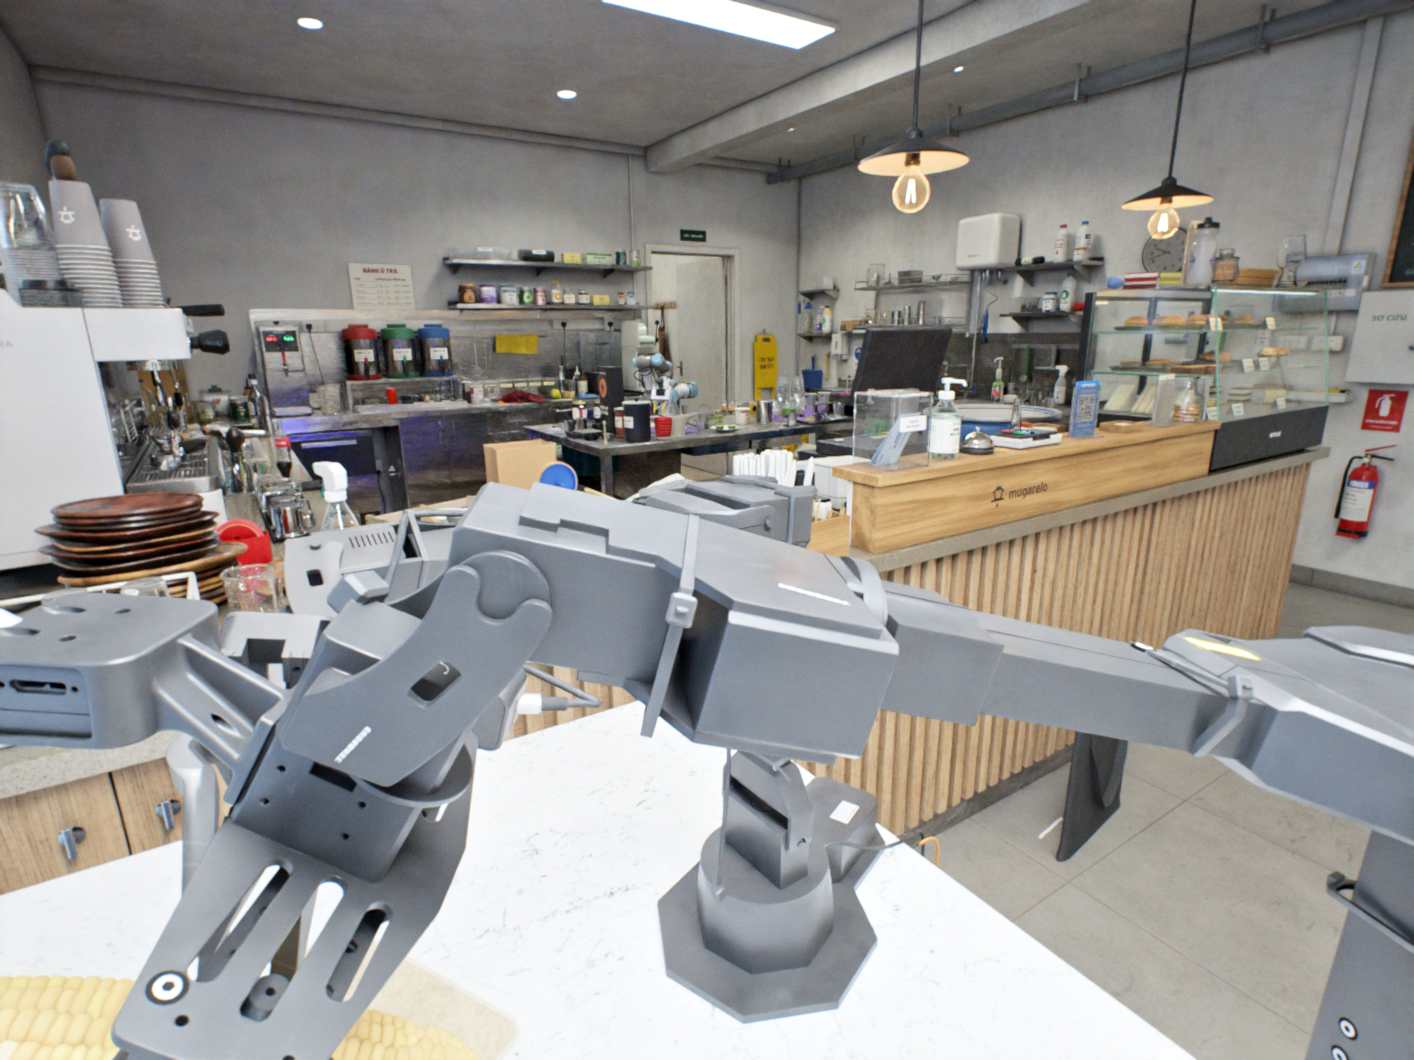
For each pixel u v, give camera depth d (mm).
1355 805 219
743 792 711
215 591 1305
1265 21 3604
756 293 6793
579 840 859
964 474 1713
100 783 938
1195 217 4160
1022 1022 626
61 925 745
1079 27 3643
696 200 6265
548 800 933
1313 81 3642
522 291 5427
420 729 189
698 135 5260
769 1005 635
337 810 209
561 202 5650
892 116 5128
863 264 6296
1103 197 4562
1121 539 2242
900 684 209
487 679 187
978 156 5233
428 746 191
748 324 6817
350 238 4937
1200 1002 1544
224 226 4557
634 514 217
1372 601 3738
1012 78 4378
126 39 3621
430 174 5118
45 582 1495
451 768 225
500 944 714
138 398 1968
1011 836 2054
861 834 805
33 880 921
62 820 924
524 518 190
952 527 1730
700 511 538
